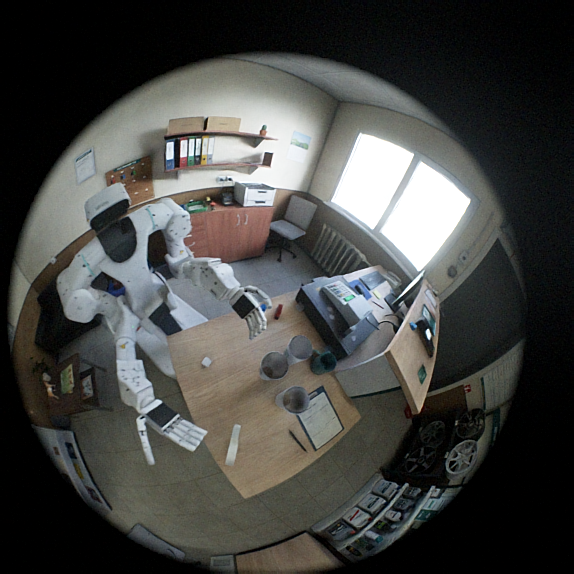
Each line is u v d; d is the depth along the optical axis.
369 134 0.531
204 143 0.622
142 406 0.247
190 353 0.547
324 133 0.890
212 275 0.428
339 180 1.292
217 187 1.253
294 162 1.285
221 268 0.454
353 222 1.409
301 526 0.385
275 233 2.327
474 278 0.398
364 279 1.052
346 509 0.443
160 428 0.224
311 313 0.710
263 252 2.014
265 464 0.372
